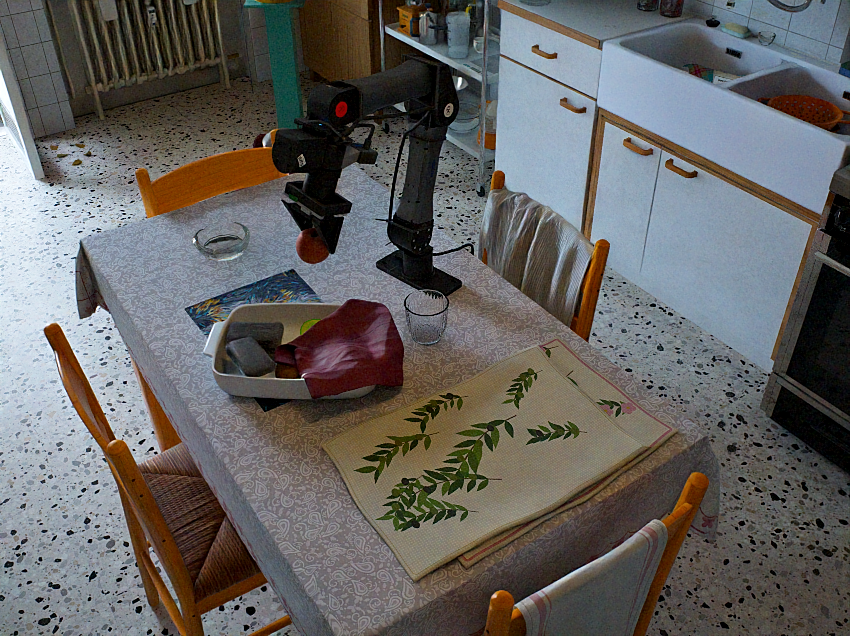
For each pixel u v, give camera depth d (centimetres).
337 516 126.0
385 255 182.6
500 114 328.3
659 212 274.2
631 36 269.6
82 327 288.1
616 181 286.3
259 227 192.3
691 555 211.4
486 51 318.6
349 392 143.5
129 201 357.5
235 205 200.4
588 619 114.9
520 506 125.7
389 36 392.4
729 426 247.7
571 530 127.2
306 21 436.3
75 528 219.6
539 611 108.2
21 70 388.7
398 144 398.4
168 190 204.2
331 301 169.4
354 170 213.5
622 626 125.1
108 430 166.9
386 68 400.6
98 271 180.1
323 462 134.7
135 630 195.7
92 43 406.9
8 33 377.4
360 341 151.7
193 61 436.1
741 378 264.5
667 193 268.2
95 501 226.8
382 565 119.0
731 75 252.9
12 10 373.6
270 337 151.1
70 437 246.2
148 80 430.1
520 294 170.4
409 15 368.2
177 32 423.1
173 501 168.9
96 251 184.6
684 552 212.2
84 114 430.4
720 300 265.1
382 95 141.6
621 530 139.0
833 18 245.2
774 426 247.5
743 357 272.6
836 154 211.0
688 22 280.5
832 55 249.7
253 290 172.5
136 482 130.8
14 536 217.5
